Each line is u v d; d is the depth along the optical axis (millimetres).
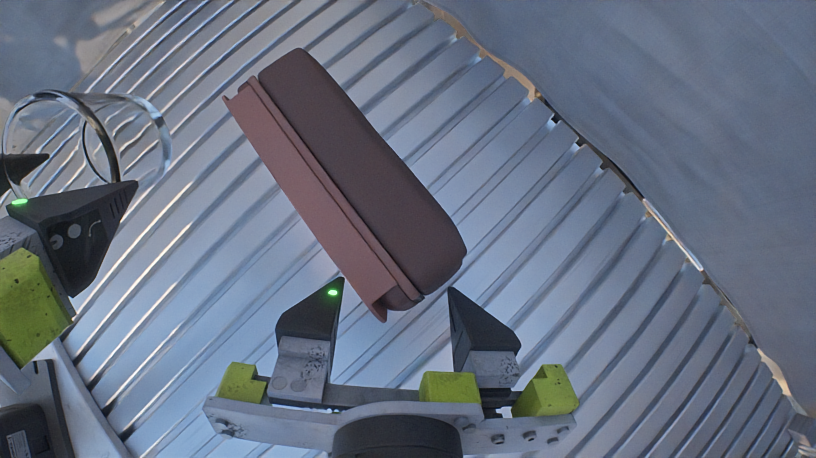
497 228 295
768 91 130
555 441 126
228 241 286
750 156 163
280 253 283
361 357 278
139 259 284
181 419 257
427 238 178
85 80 327
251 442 253
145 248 286
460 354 158
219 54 323
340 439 108
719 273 254
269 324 272
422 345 267
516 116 302
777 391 242
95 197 102
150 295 278
